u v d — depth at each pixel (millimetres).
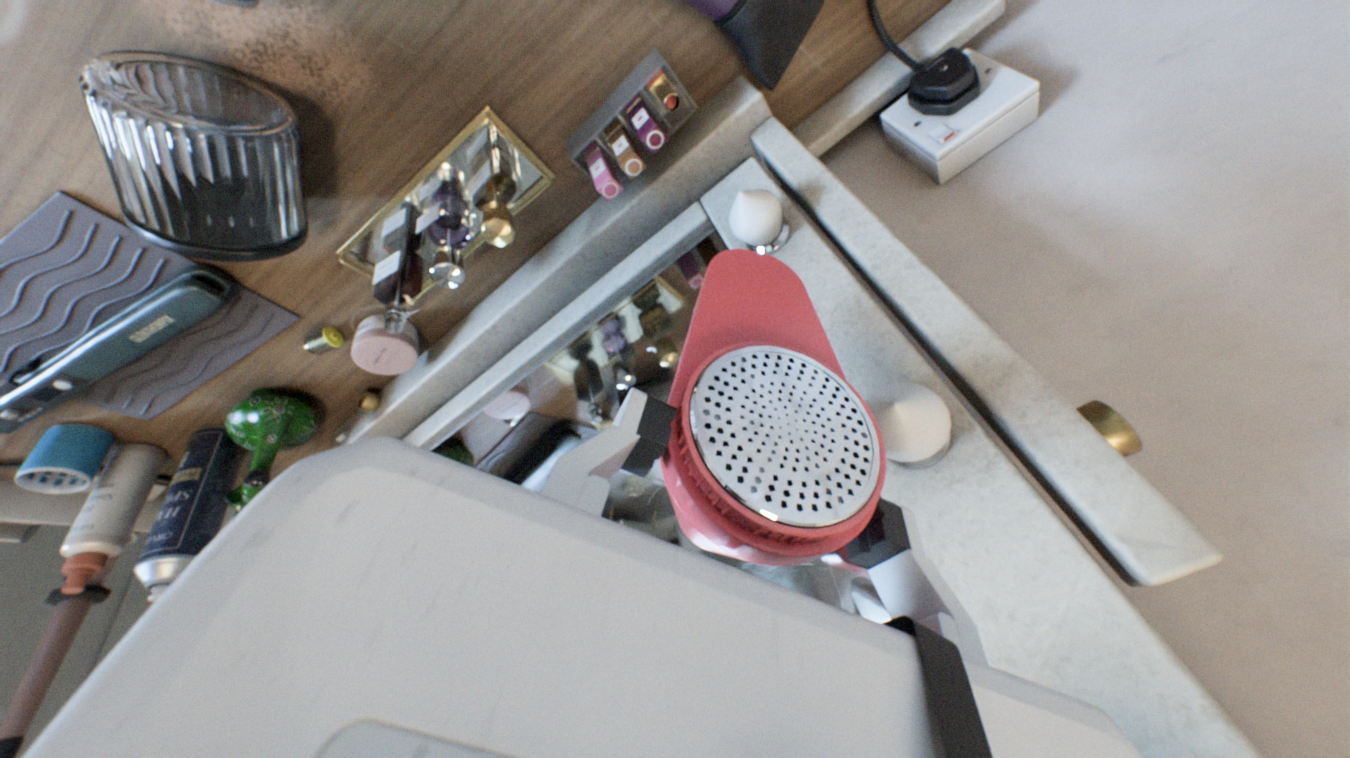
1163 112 326
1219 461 244
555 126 408
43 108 305
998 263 347
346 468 75
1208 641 222
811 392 145
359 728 59
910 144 402
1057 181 347
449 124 383
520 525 81
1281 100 291
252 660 55
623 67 389
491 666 67
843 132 450
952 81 360
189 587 56
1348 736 192
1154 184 311
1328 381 234
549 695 67
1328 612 207
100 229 362
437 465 83
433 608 68
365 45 329
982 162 386
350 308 483
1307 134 278
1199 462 248
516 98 383
